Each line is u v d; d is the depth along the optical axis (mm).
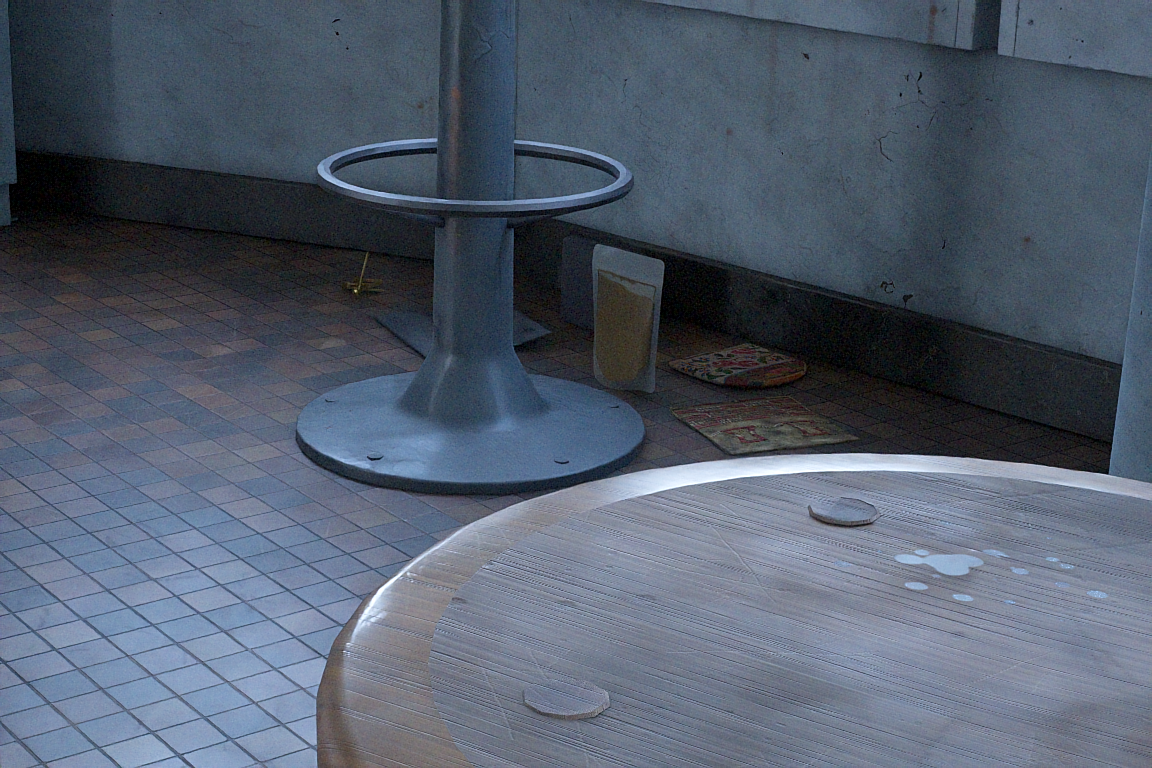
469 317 2733
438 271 2742
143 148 3924
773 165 3227
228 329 3277
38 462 2676
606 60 3434
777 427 2875
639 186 3438
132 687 2070
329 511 2542
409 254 3741
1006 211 2944
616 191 2639
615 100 3437
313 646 2173
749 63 3220
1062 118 2850
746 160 3264
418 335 3230
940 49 2968
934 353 3051
